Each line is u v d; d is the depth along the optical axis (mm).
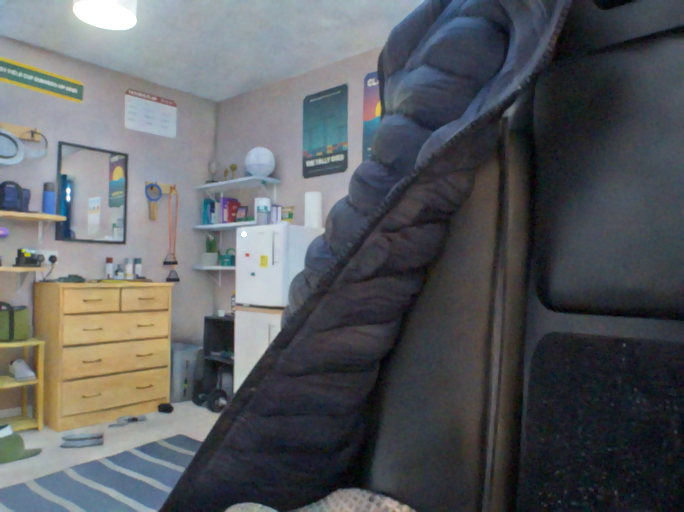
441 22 360
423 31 381
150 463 2413
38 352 2904
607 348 287
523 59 270
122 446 2659
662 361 265
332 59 3357
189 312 4024
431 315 341
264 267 3050
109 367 3086
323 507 365
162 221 3847
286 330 306
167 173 3881
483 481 318
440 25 360
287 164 3651
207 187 3936
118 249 3580
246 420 337
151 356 3302
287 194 3642
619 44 290
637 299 277
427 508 321
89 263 3423
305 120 3541
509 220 332
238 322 3211
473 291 335
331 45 3148
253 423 336
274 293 2987
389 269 306
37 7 2694
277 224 3133
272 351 312
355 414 346
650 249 272
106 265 3426
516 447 323
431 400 334
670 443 254
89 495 2049
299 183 3565
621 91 285
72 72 3337
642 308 278
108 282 3199
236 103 4061
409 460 331
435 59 337
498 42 312
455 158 288
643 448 262
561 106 311
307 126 3527
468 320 334
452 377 333
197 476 365
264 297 3044
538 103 325
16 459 2411
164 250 3859
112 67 3514
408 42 390
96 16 2257
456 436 326
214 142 4216
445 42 328
